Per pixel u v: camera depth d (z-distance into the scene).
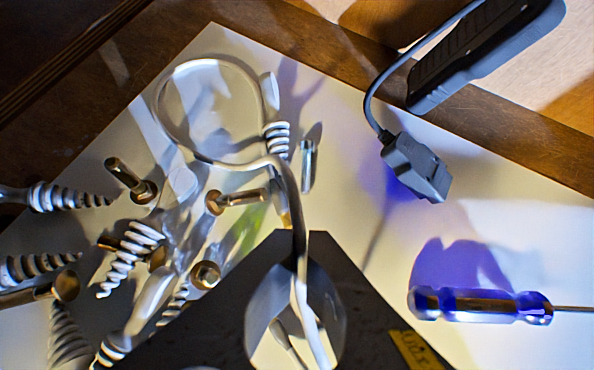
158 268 0.196
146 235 0.199
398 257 0.240
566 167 0.290
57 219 0.231
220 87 0.294
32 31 0.307
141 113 0.275
